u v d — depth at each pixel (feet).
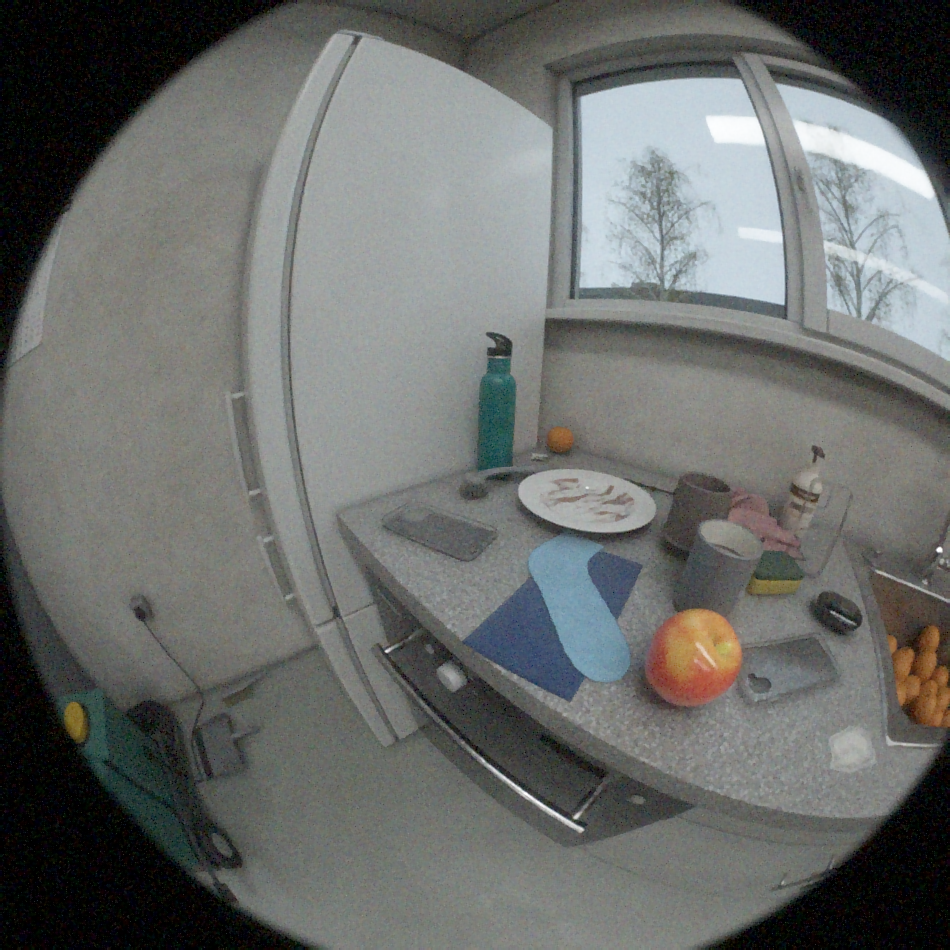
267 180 0.724
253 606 2.800
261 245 0.865
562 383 2.775
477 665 0.871
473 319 1.905
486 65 1.895
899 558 0.958
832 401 1.306
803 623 0.807
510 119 1.430
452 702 1.423
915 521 0.849
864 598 0.790
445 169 1.336
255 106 0.869
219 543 2.407
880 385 0.992
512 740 1.094
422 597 1.051
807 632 0.758
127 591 1.416
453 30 1.360
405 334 1.594
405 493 1.823
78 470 0.887
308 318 1.176
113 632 1.126
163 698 1.551
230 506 2.469
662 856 0.650
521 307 2.185
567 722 0.646
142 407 1.491
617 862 0.954
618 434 2.527
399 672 1.390
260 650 2.894
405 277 1.470
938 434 0.631
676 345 2.014
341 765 2.068
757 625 0.864
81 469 0.924
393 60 0.652
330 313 1.249
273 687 2.722
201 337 1.826
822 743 0.329
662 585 1.142
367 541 1.337
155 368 1.517
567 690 0.722
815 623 0.785
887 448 1.026
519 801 1.408
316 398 1.333
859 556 1.106
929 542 0.720
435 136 1.174
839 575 1.013
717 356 1.828
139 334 1.259
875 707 0.299
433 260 1.551
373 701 2.107
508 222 1.827
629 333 2.237
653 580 1.174
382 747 2.425
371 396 1.559
